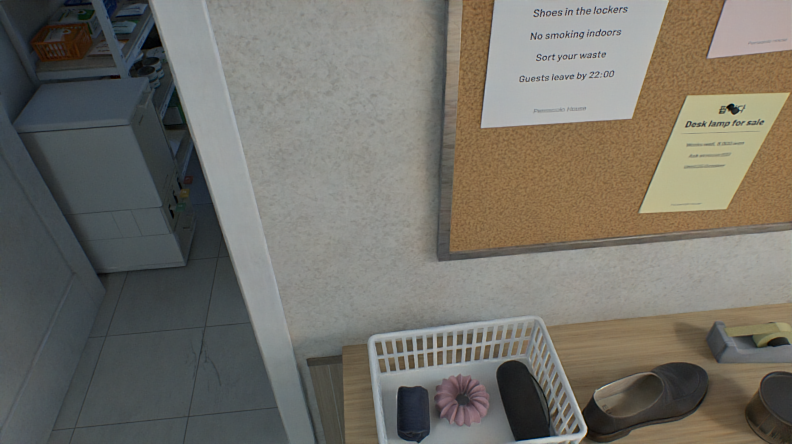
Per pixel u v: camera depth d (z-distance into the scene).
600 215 0.900
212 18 0.648
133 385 2.144
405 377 1.028
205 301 2.440
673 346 1.065
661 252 0.996
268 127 0.751
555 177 0.838
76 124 2.041
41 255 2.048
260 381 2.142
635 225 0.923
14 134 1.919
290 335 1.052
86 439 1.989
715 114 0.787
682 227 0.937
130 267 2.542
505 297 1.038
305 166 0.799
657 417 0.936
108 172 2.193
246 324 2.342
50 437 1.999
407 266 0.957
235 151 0.757
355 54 0.694
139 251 2.482
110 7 2.646
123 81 2.255
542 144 0.795
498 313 1.068
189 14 0.630
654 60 0.723
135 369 2.196
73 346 2.191
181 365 2.204
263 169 0.795
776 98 0.779
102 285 2.458
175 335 2.311
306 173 0.807
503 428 0.951
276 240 0.888
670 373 0.963
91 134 2.076
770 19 0.699
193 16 0.632
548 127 0.777
